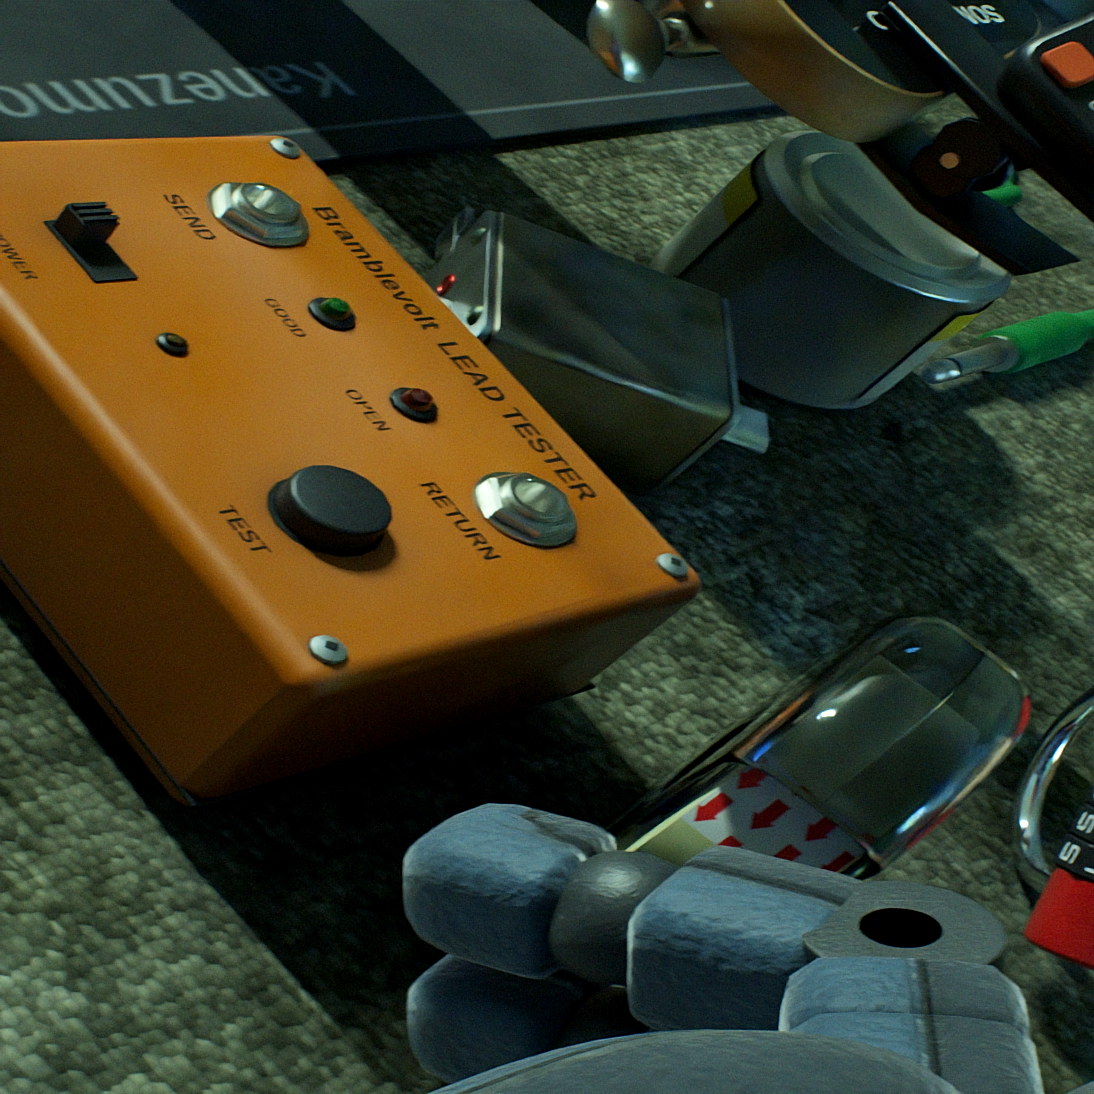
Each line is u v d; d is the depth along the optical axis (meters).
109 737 0.301
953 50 0.352
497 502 0.307
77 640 0.296
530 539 0.307
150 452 0.283
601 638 0.316
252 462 0.291
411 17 0.490
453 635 0.286
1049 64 0.326
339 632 0.276
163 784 0.292
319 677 0.269
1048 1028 0.351
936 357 0.500
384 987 0.293
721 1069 0.125
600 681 0.360
